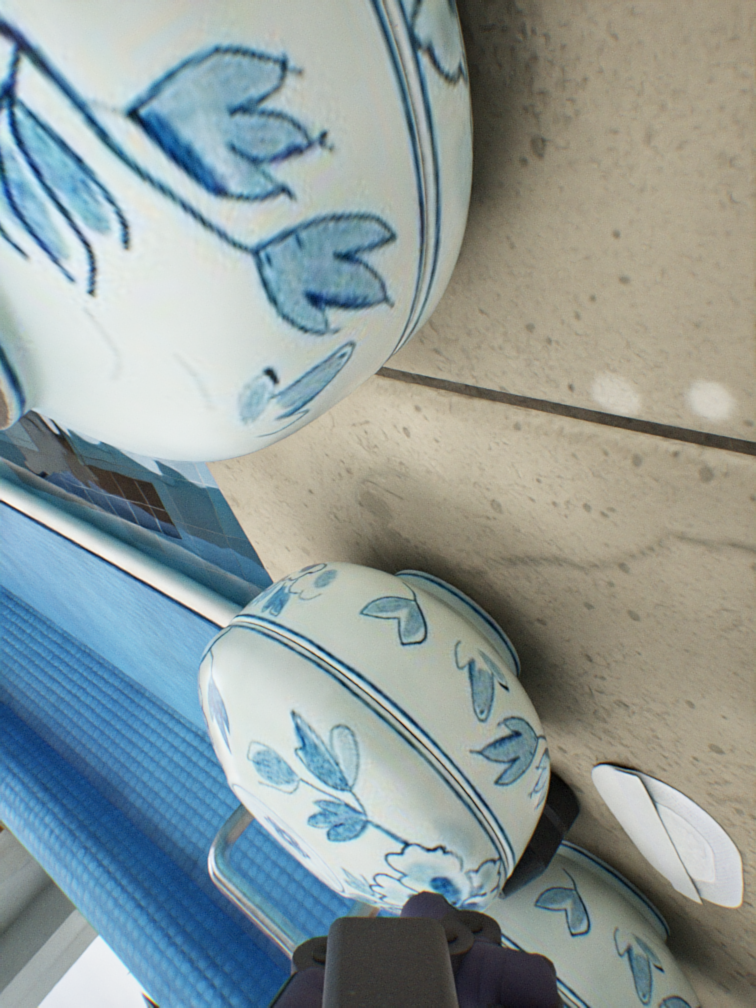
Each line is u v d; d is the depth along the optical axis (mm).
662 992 345
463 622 277
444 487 263
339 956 95
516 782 259
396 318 146
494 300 192
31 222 111
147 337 122
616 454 202
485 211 176
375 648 254
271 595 288
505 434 224
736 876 313
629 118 144
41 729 1940
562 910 355
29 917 3487
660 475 197
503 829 257
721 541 199
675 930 394
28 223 112
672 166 144
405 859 246
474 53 155
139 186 106
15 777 1825
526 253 176
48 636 2101
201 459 161
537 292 182
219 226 110
